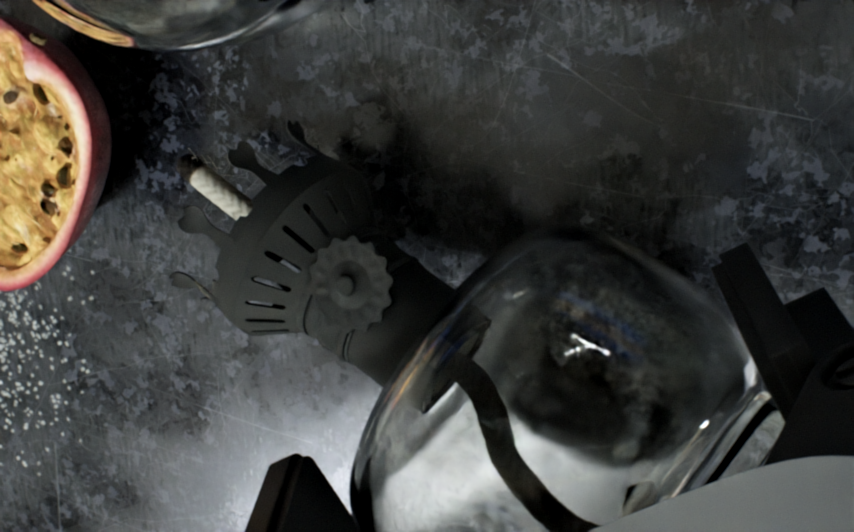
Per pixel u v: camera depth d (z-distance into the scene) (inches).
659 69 8.60
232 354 10.63
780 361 5.55
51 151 9.42
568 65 8.82
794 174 8.48
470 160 9.31
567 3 8.69
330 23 9.38
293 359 10.42
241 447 10.90
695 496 4.60
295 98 9.68
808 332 6.17
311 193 8.28
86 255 10.88
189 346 10.77
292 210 8.19
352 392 10.31
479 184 9.34
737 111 8.49
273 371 10.53
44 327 11.30
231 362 10.66
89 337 11.15
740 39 8.34
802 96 8.31
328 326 8.31
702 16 8.38
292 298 8.35
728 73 8.44
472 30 9.00
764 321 5.89
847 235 8.47
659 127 8.72
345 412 10.39
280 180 8.33
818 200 8.47
